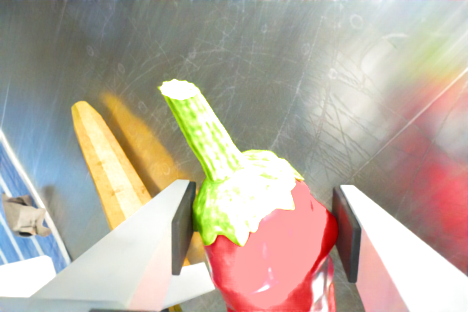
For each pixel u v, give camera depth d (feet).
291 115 0.642
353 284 0.668
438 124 0.521
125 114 0.880
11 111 1.176
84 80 0.929
